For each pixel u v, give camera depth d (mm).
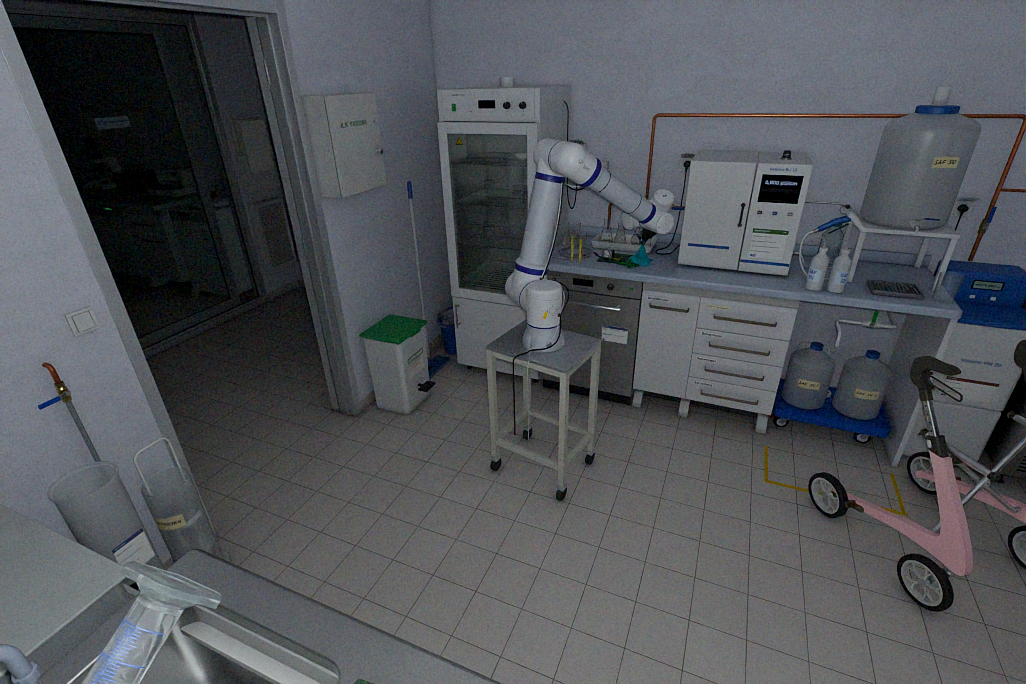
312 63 2423
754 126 2766
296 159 2494
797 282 2560
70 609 1051
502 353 2331
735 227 2610
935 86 2410
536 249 2302
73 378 1726
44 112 1538
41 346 1629
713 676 1763
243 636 1070
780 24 2539
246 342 4107
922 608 1963
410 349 3043
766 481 2583
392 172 3106
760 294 2518
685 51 2744
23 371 1597
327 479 2679
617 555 2213
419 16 3099
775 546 2233
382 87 2899
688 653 1834
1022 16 2205
